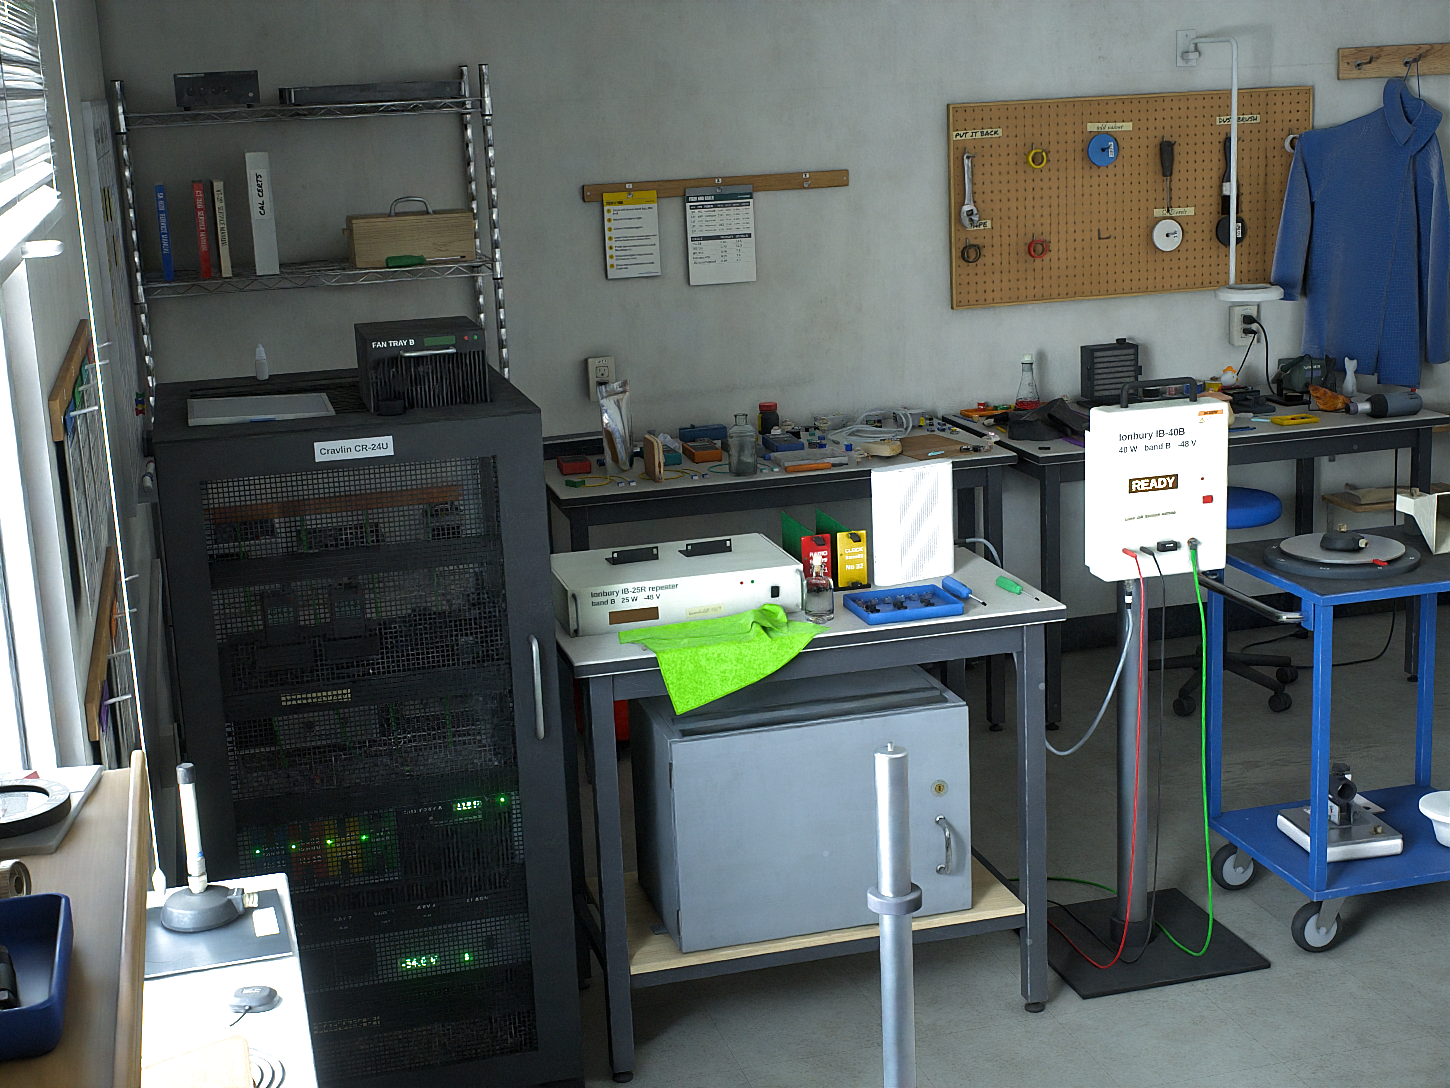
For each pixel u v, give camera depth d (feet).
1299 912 13.160
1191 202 19.395
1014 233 18.992
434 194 17.597
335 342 17.637
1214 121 19.285
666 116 17.982
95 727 7.402
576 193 17.915
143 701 12.187
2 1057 2.127
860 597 12.155
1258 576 13.215
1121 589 12.888
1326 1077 11.635
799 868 12.012
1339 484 20.531
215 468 10.175
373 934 10.933
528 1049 11.301
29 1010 2.123
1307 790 16.089
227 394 11.773
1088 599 20.060
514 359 18.077
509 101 17.599
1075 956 13.241
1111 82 19.005
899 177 18.658
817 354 18.804
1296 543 13.423
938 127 18.656
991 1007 12.672
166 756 13.427
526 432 10.550
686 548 12.297
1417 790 14.585
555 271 18.010
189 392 11.670
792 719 11.941
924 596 12.172
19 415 6.890
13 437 6.743
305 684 10.547
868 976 13.176
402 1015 11.079
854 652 11.781
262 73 17.022
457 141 17.555
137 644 12.171
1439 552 13.378
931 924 12.265
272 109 15.870
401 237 16.583
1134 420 12.163
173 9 16.737
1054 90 18.874
